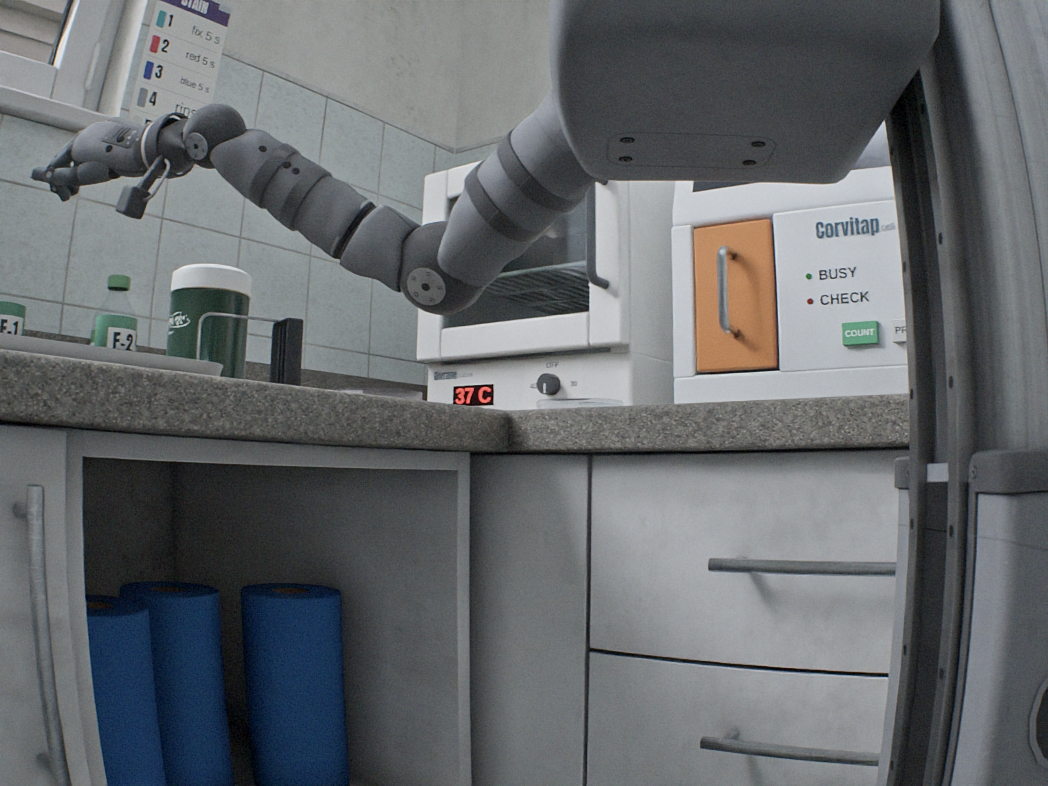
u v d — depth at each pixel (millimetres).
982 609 262
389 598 806
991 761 239
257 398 524
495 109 1611
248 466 959
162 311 1075
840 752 549
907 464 360
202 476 1020
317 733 747
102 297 987
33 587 360
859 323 720
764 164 387
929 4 243
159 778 589
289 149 665
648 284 997
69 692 400
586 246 924
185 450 520
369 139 1447
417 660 779
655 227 1024
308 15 1310
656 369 1003
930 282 332
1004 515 251
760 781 617
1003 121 273
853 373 725
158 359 544
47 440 410
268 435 531
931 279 331
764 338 776
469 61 1669
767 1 251
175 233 1094
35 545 364
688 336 824
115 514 980
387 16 1487
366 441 611
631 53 281
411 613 788
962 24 279
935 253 323
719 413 650
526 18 1592
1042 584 244
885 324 710
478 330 1048
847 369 729
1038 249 267
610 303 943
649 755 678
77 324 952
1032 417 261
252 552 944
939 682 285
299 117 1301
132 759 561
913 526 338
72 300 945
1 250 845
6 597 373
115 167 681
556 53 291
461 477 772
